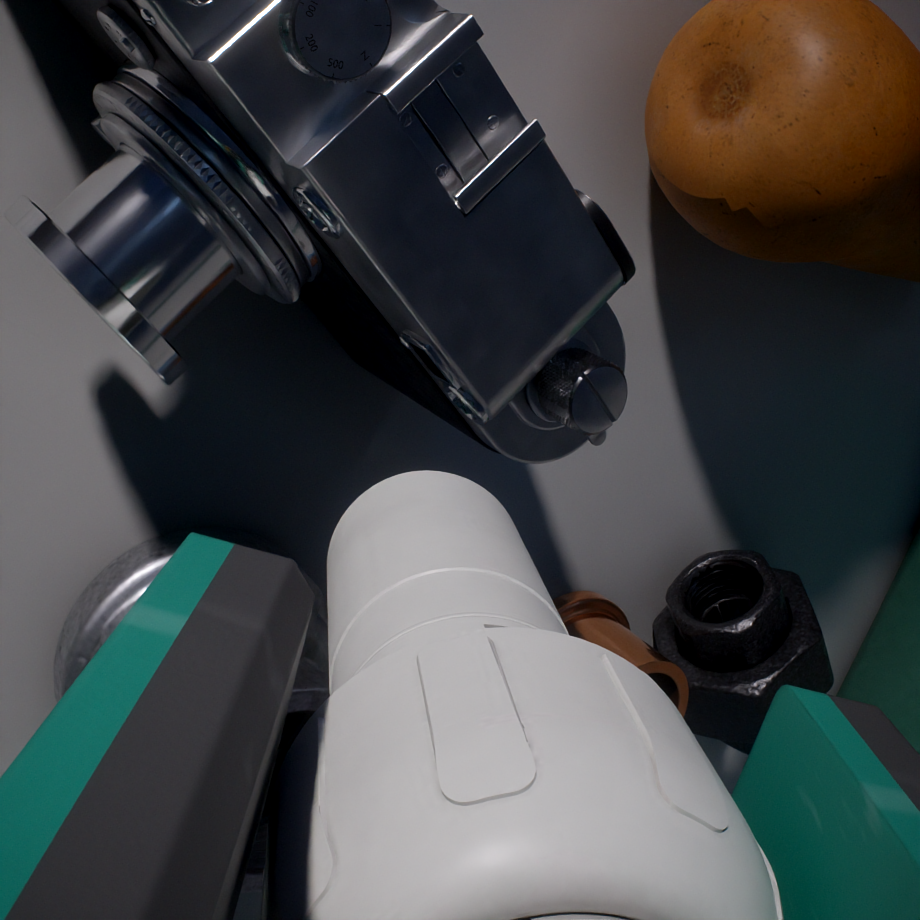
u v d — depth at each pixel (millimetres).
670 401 277
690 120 215
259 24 131
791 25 200
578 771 57
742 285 276
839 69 196
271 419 223
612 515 281
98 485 209
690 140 215
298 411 226
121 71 161
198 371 212
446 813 56
